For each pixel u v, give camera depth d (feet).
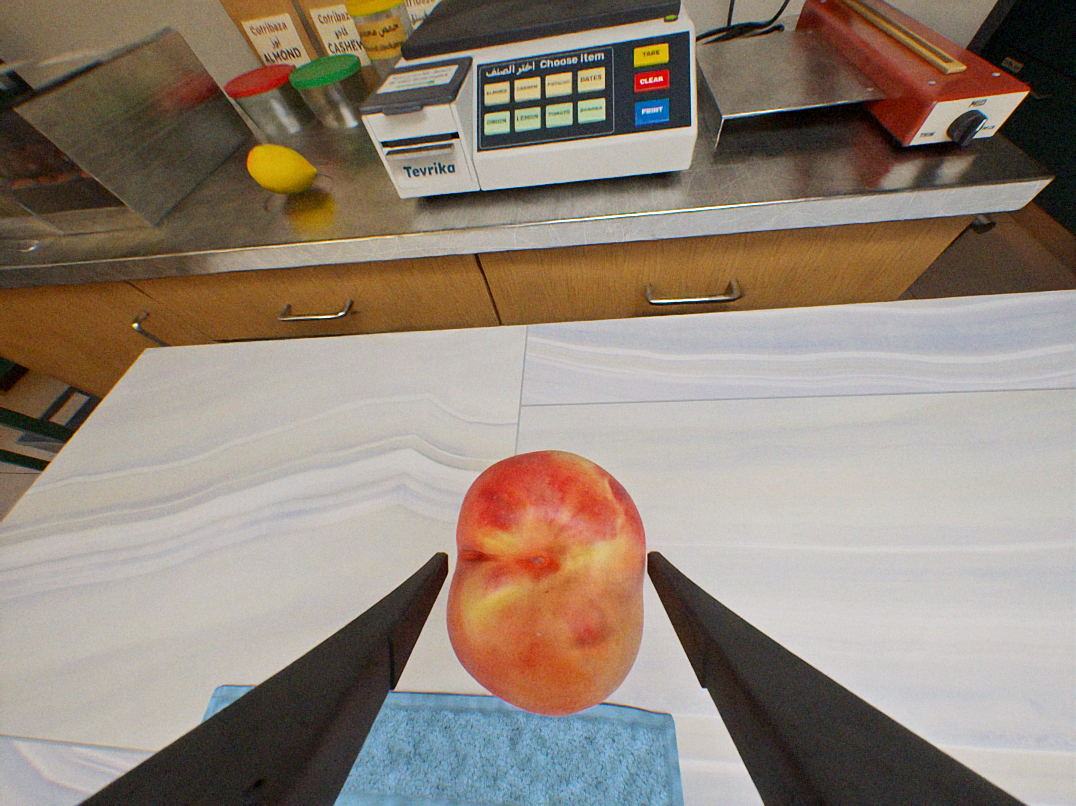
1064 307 1.183
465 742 0.791
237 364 1.574
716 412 1.147
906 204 1.104
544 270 1.514
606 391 1.245
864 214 1.139
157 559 1.134
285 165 1.464
